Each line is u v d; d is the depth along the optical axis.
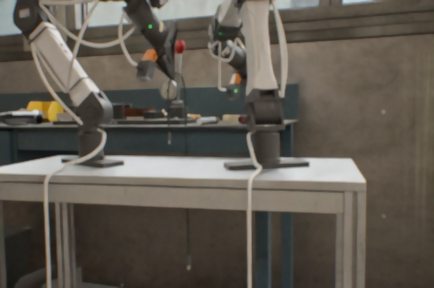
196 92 1.788
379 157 1.710
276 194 0.827
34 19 1.053
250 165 0.954
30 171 0.994
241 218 1.922
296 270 1.855
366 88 1.707
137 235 2.108
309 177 0.841
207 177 0.864
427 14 1.610
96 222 2.183
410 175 1.676
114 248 2.158
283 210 0.826
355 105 1.726
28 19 1.055
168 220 2.045
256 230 1.225
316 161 1.080
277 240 1.874
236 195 0.847
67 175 0.935
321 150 1.783
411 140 1.666
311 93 1.781
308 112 1.790
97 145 1.086
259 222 1.221
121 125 1.382
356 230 0.799
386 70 1.678
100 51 2.101
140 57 2.033
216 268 1.980
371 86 1.701
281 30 1.048
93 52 2.115
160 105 1.847
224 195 0.853
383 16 1.662
